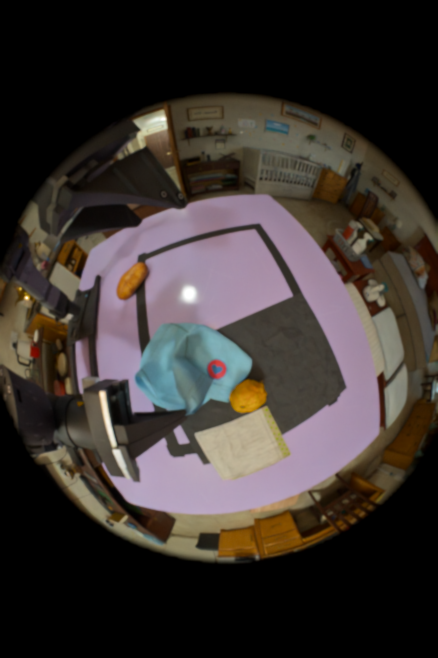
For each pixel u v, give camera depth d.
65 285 0.635
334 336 0.316
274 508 0.564
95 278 0.364
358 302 0.600
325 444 0.236
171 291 0.356
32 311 0.308
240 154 1.229
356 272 0.728
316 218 1.660
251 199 0.492
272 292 0.350
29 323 0.303
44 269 0.419
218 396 0.281
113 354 0.311
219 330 0.325
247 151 1.089
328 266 0.379
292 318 0.330
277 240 0.405
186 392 0.194
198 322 0.331
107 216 0.081
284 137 0.732
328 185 1.475
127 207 0.096
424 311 0.674
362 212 1.035
